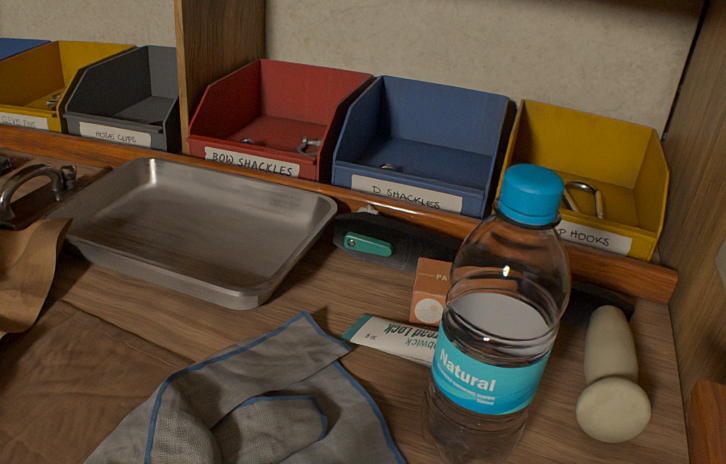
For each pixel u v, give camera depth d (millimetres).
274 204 537
